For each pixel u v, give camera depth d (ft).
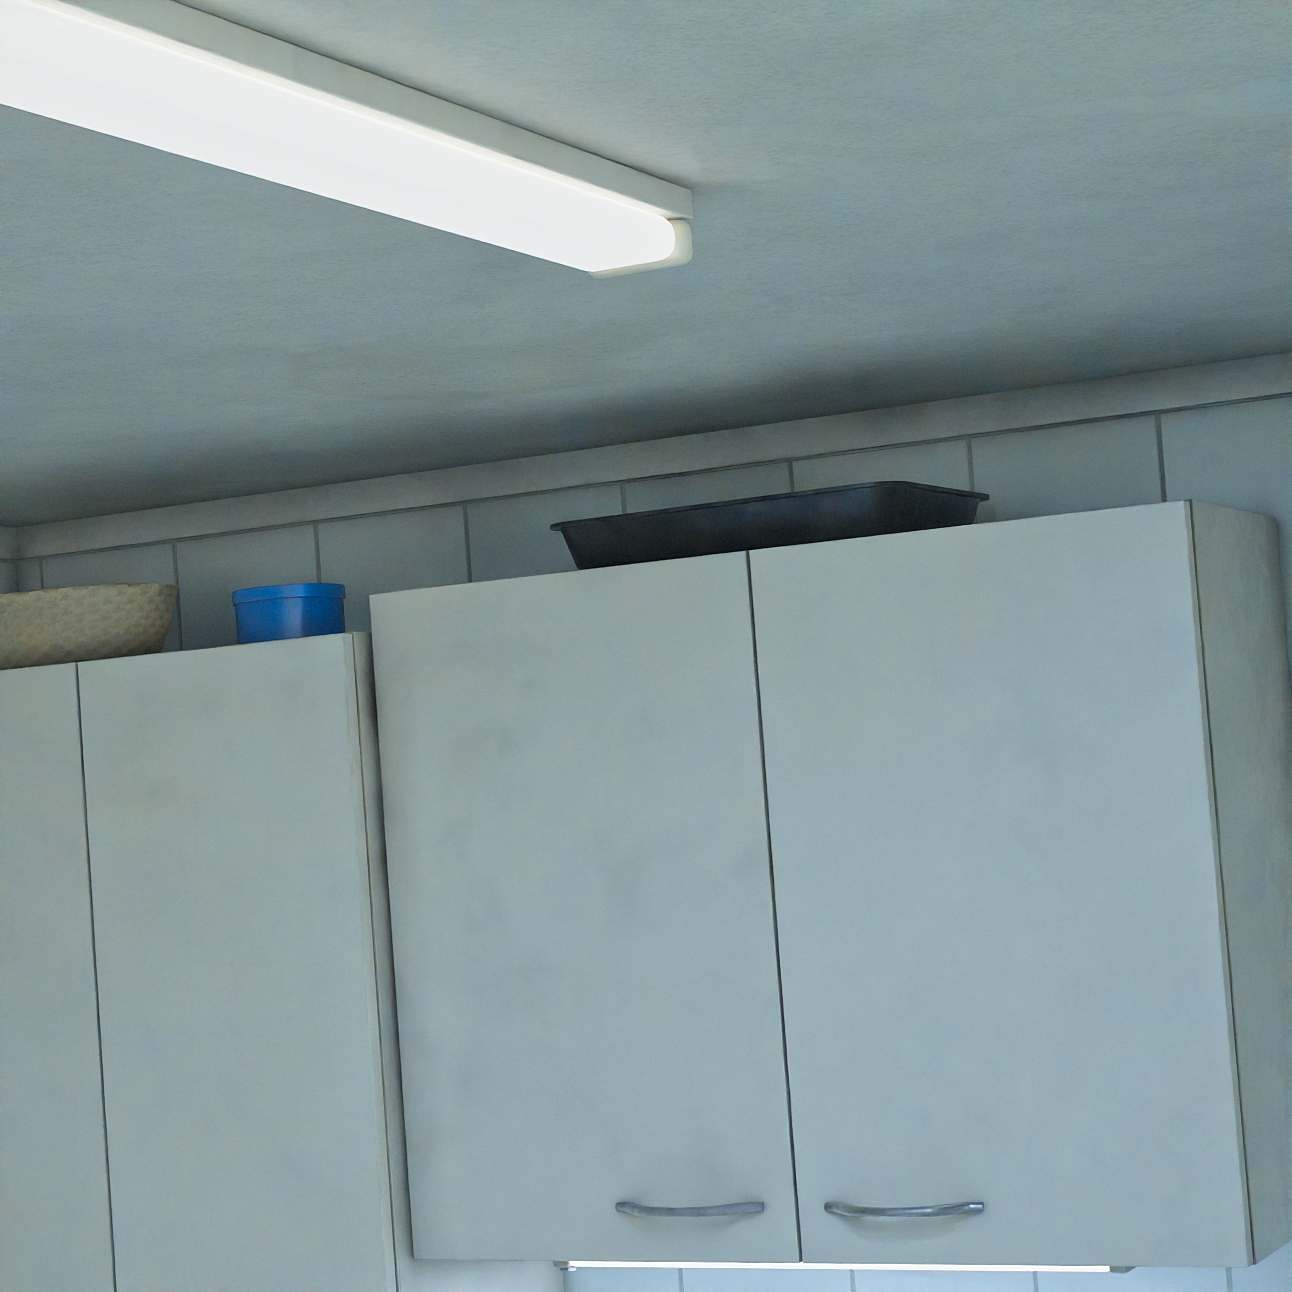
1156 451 9.387
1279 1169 8.515
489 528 10.540
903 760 8.646
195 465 9.976
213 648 9.656
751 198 6.188
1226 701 8.457
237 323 7.252
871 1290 9.801
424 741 9.422
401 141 4.997
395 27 4.651
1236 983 8.278
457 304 7.210
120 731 9.828
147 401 8.436
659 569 9.035
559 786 9.187
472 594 9.347
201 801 9.668
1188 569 8.252
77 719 9.914
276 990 9.517
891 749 8.664
